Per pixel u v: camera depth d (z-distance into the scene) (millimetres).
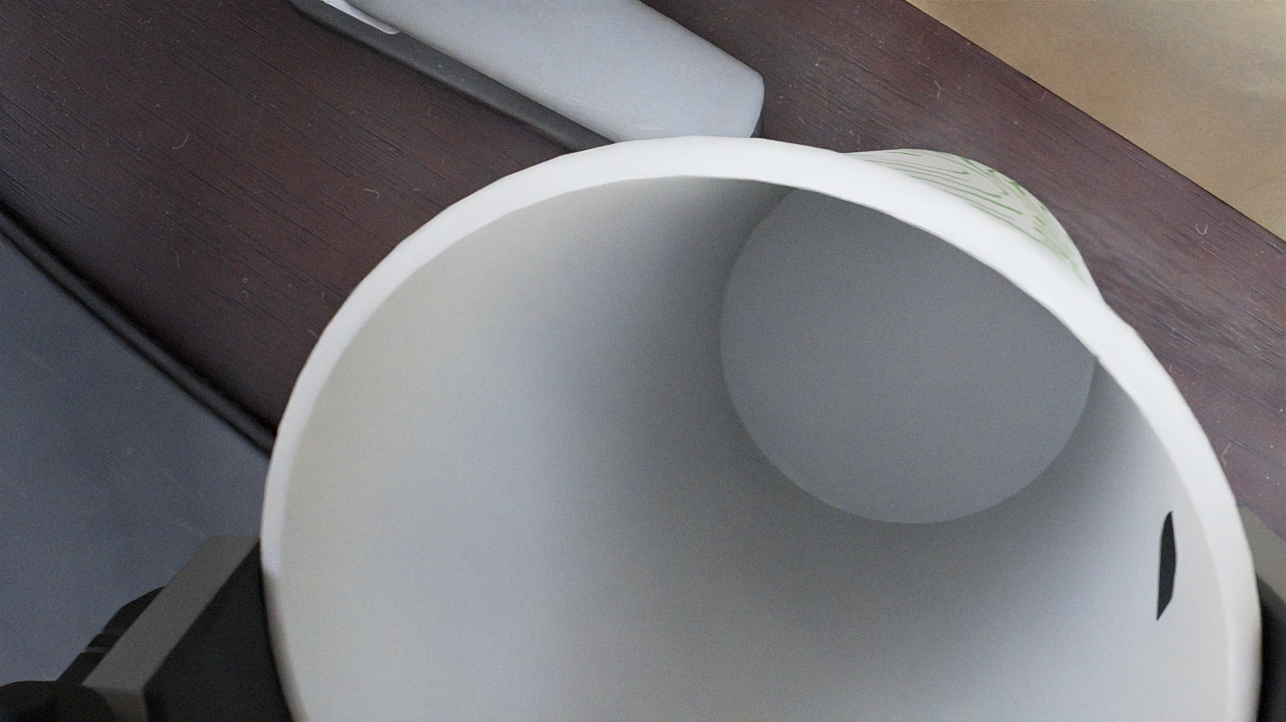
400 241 406
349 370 110
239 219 393
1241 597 109
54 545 350
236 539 117
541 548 158
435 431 134
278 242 396
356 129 405
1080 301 104
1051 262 104
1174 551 137
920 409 215
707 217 177
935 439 216
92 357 357
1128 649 149
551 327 152
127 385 360
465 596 142
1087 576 174
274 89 399
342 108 404
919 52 450
